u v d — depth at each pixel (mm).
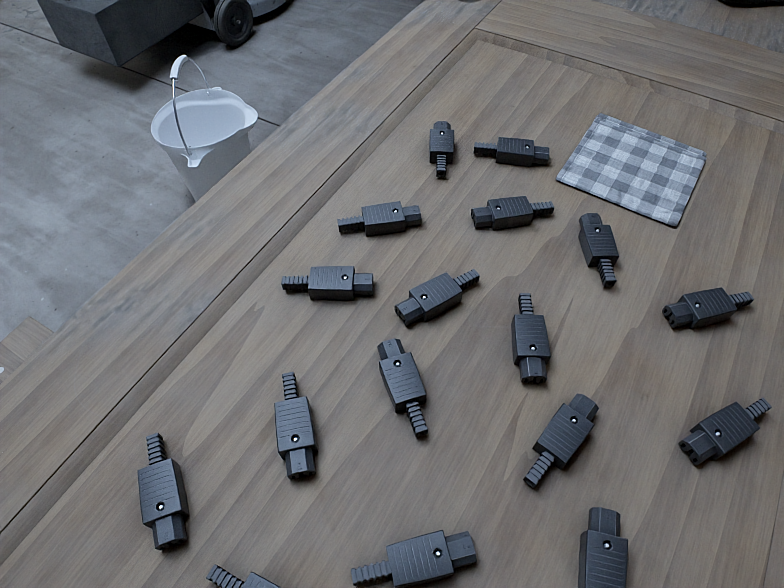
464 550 376
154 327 496
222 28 2033
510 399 461
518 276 540
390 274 543
